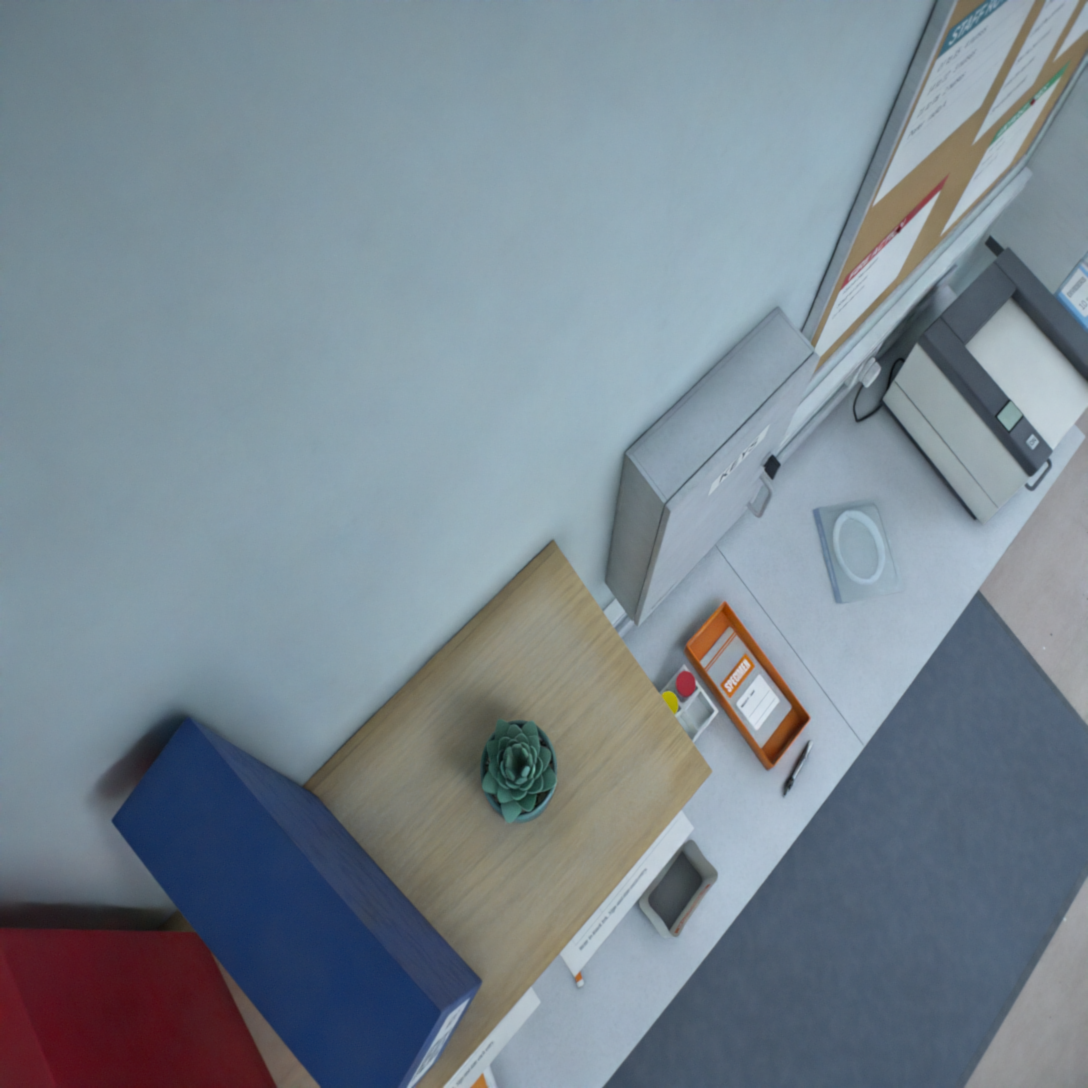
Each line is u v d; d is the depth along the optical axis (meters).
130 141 0.251
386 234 0.373
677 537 0.949
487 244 0.439
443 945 0.669
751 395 0.893
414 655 0.768
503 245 0.451
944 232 1.408
